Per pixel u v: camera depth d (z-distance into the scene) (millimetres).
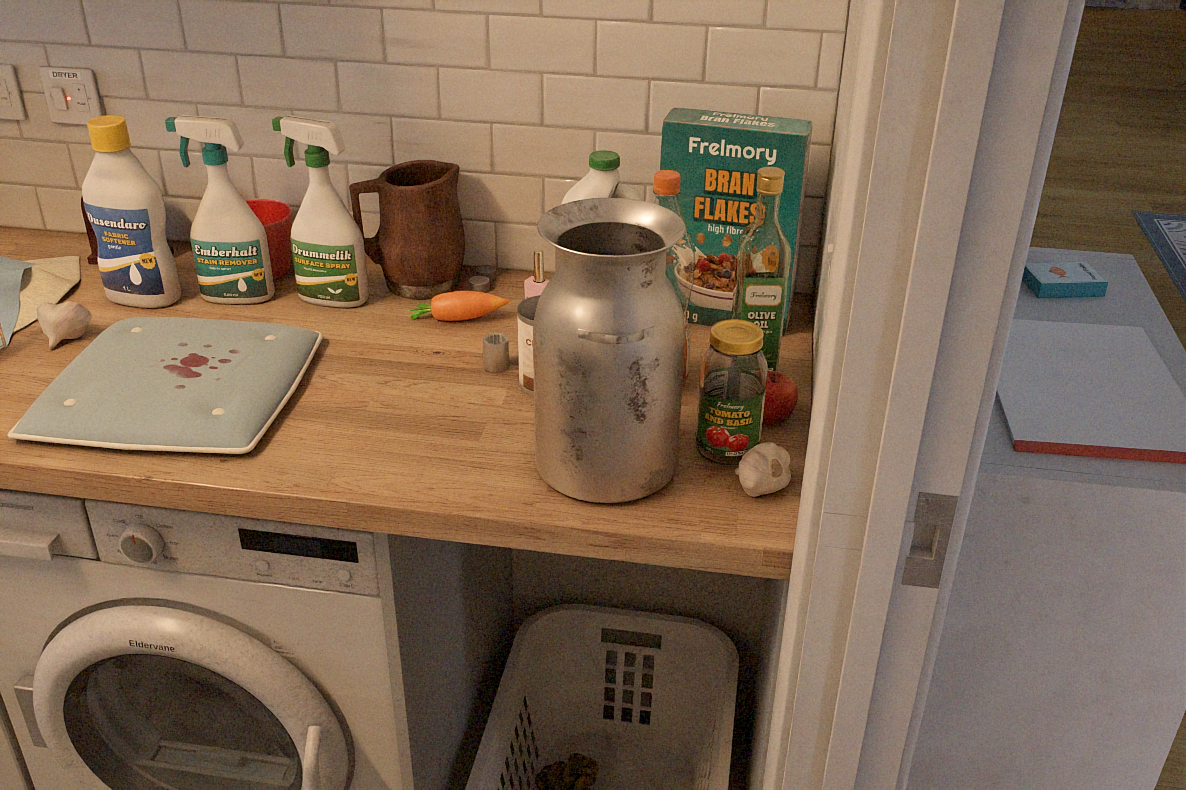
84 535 1447
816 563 1119
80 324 1564
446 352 1563
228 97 1715
